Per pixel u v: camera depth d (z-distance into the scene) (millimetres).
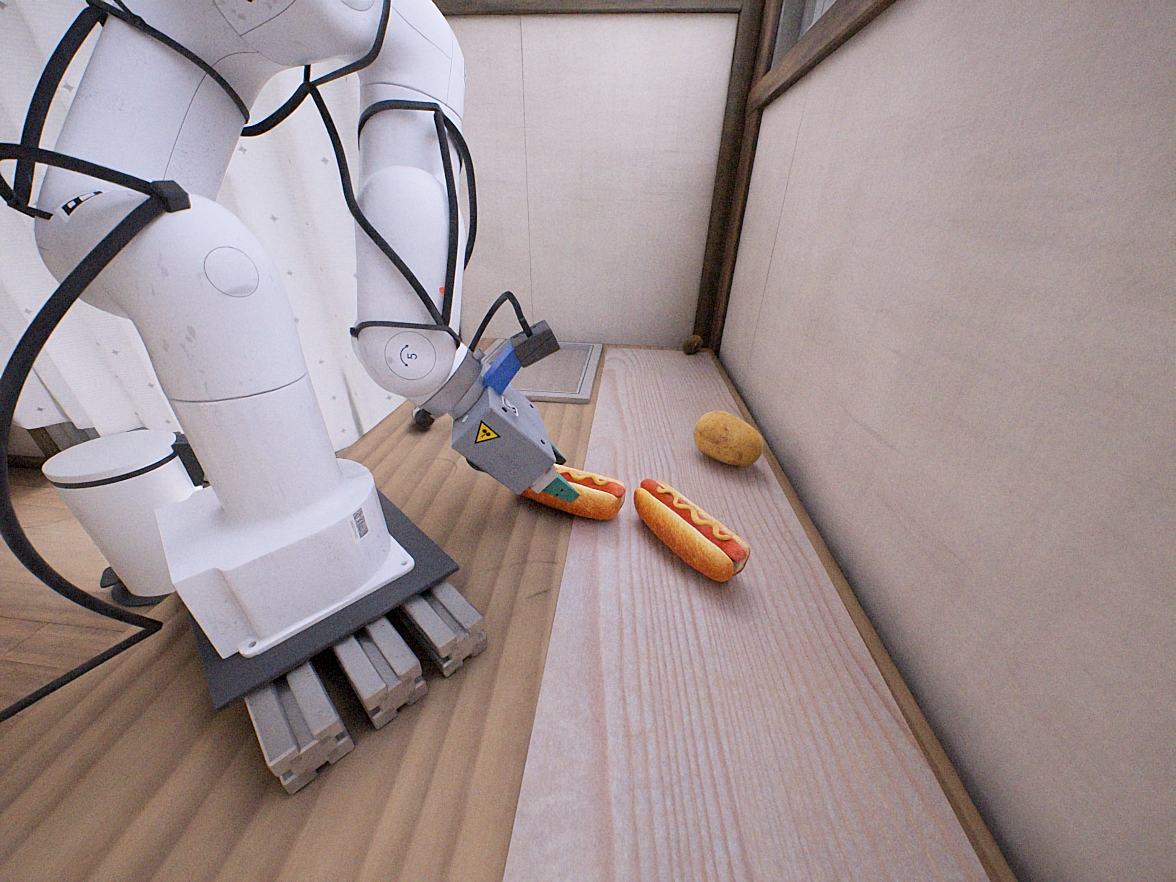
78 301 1314
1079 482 231
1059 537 239
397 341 317
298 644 302
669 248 1133
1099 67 232
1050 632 241
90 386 1471
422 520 500
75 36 252
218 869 231
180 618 373
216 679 278
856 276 477
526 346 403
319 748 263
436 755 284
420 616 333
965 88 330
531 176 1080
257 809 255
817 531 499
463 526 492
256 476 279
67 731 289
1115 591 210
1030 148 272
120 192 228
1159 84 204
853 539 448
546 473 432
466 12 922
